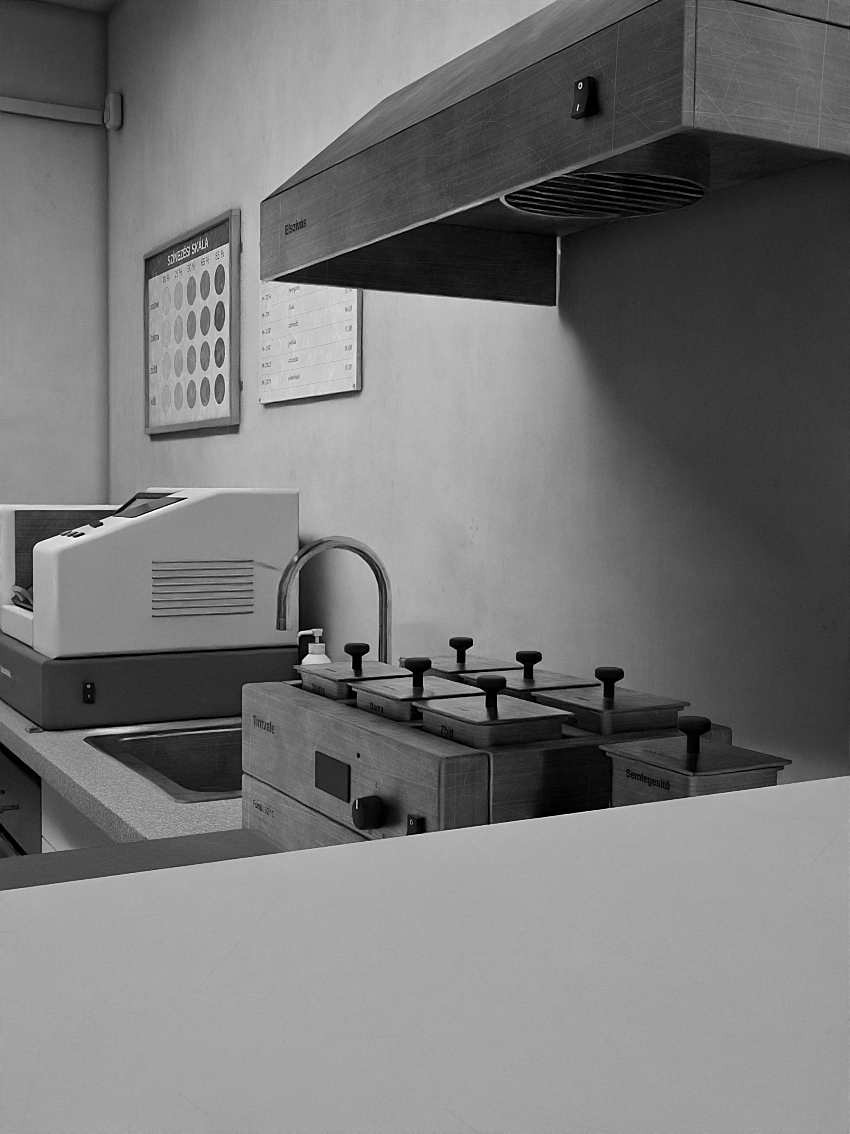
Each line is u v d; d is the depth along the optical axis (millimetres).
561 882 264
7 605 2738
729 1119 165
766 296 1545
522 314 2005
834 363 1454
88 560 2356
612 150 1038
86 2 3906
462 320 2164
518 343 2016
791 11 1010
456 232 1823
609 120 1040
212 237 3178
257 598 2517
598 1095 171
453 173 1257
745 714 1589
